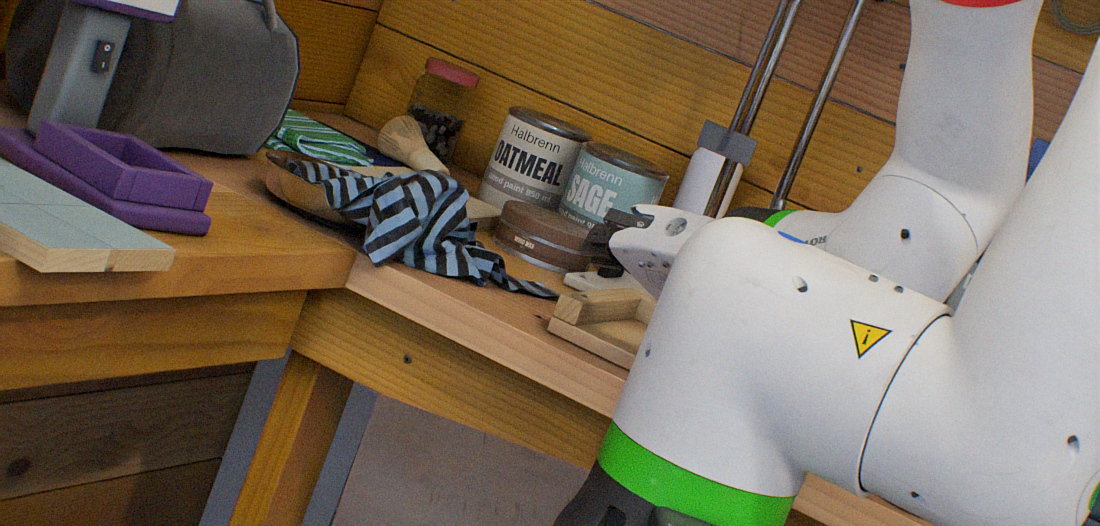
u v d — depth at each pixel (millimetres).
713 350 1240
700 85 2449
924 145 1480
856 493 1238
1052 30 2272
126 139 1704
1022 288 1160
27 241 1382
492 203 2345
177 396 2588
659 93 2471
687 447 1248
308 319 1909
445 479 1366
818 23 2385
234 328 1768
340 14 2548
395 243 1820
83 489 2478
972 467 1171
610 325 1866
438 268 1873
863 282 1239
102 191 1591
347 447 2689
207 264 1613
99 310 1566
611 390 1742
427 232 1893
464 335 1800
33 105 1695
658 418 1259
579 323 1807
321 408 1992
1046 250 1156
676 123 2463
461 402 1843
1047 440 1157
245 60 1959
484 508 1336
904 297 1231
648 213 1654
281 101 2040
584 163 2270
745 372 1231
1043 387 1153
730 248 1259
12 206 1447
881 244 1469
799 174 2400
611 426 1306
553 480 1463
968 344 1183
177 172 1663
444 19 2592
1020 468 1161
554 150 2322
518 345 1778
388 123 2394
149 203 1611
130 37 1814
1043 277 1154
